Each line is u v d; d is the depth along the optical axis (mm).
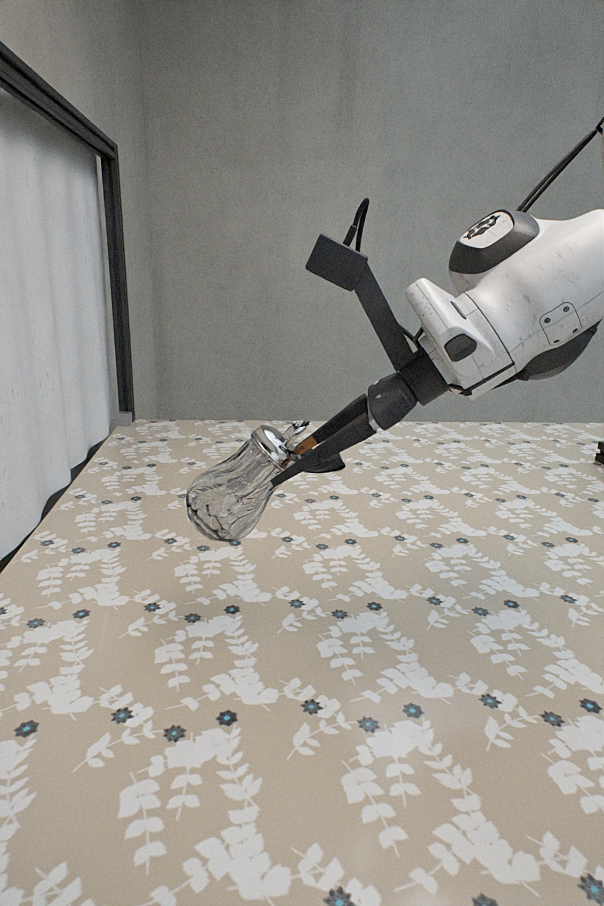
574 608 675
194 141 1880
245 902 359
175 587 686
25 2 948
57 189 958
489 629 629
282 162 1914
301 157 1913
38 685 527
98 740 470
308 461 555
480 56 2232
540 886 375
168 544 788
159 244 1966
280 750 466
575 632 630
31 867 376
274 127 1882
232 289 2025
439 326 467
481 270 540
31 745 465
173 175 1906
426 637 611
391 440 1288
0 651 570
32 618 622
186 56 1810
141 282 1811
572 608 674
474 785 442
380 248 2416
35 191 851
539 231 529
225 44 1807
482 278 540
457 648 596
